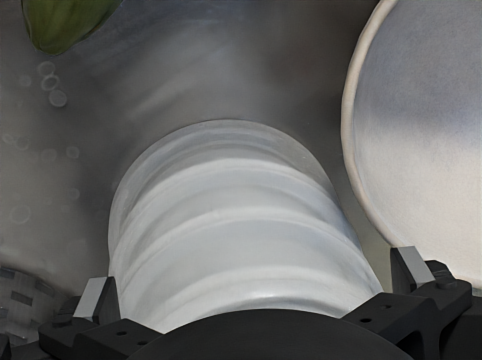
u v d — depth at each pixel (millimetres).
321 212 412
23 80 379
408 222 367
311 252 419
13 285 391
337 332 173
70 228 403
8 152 389
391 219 359
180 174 400
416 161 383
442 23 376
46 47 342
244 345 164
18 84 379
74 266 410
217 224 409
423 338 237
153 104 388
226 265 417
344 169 406
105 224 404
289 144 400
